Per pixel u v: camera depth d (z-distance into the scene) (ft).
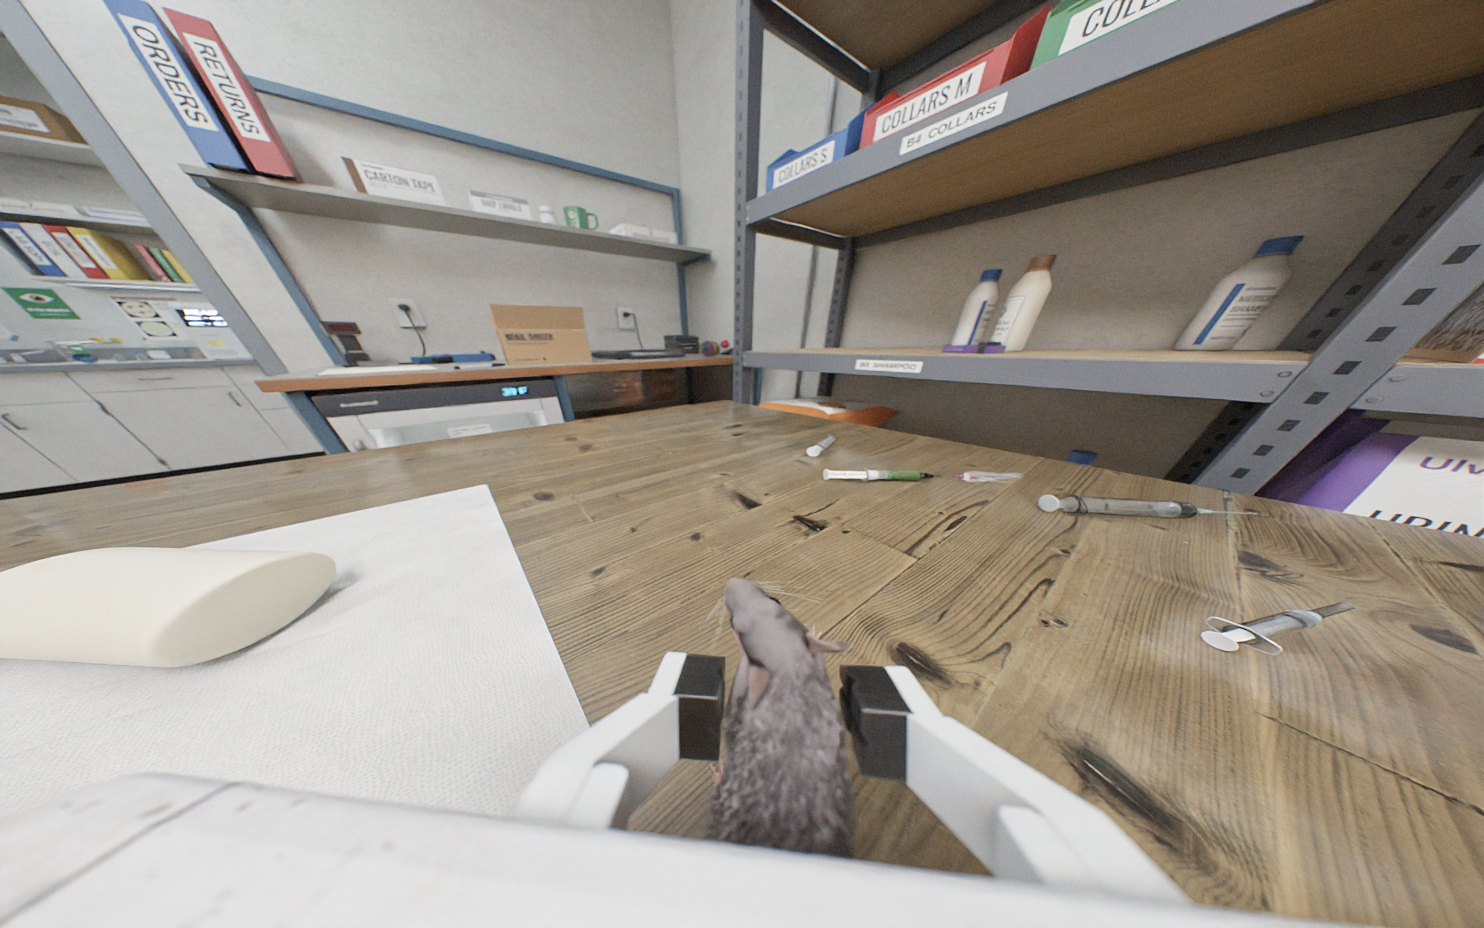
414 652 0.604
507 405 3.187
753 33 2.087
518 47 3.560
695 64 4.105
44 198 5.759
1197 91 1.397
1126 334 2.288
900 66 2.621
